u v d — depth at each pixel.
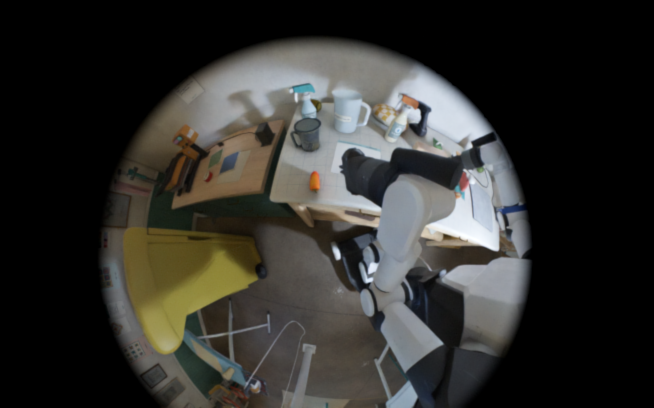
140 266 0.192
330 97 0.336
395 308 0.210
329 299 1.339
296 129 0.285
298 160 0.410
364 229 1.250
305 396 1.531
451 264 1.091
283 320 1.430
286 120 0.528
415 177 0.101
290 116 0.494
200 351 0.612
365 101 0.319
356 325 1.318
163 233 0.347
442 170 0.060
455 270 0.183
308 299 1.369
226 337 1.633
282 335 1.451
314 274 1.343
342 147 0.383
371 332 1.298
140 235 0.206
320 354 1.404
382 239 0.160
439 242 0.912
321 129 0.386
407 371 0.099
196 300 0.470
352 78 0.194
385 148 0.359
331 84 0.249
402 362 0.119
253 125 0.534
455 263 1.076
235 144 0.549
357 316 1.310
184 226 1.313
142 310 0.149
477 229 0.300
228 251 0.929
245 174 0.547
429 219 0.091
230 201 0.735
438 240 0.887
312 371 1.447
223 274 0.776
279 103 0.379
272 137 0.511
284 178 0.421
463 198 0.305
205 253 0.654
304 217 0.876
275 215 1.199
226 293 0.727
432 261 1.145
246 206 0.882
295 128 0.285
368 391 1.357
